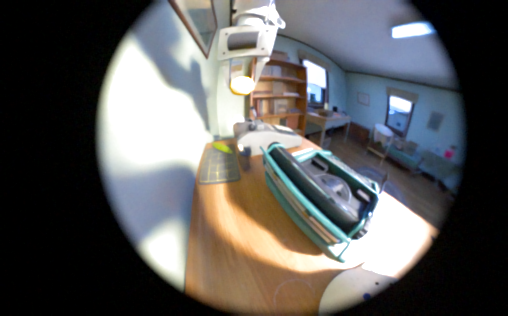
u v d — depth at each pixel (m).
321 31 0.581
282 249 0.062
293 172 0.170
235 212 0.154
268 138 0.413
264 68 0.990
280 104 1.423
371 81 1.333
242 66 1.008
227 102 1.153
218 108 1.107
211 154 0.389
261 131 0.398
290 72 1.396
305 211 0.089
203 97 0.474
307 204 0.086
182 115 0.196
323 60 1.610
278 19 0.062
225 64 0.128
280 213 0.177
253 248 0.056
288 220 0.153
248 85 0.178
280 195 0.172
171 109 0.108
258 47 0.108
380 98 1.248
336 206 0.081
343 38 0.529
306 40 1.046
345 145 2.033
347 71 2.083
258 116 1.211
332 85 2.076
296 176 0.161
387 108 1.074
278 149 0.226
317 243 0.054
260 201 0.213
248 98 1.196
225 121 1.243
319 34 0.694
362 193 0.114
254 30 0.068
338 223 0.057
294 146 0.495
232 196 0.207
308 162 0.277
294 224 0.138
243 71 1.063
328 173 0.234
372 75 1.172
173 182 0.075
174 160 0.114
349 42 0.551
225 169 0.315
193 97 0.292
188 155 0.230
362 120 2.248
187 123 0.251
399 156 0.550
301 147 0.515
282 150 0.231
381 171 0.817
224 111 1.179
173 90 0.095
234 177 0.286
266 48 0.113
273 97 1.458
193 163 0.261
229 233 0.078
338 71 2.024
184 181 0.135
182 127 0.201
